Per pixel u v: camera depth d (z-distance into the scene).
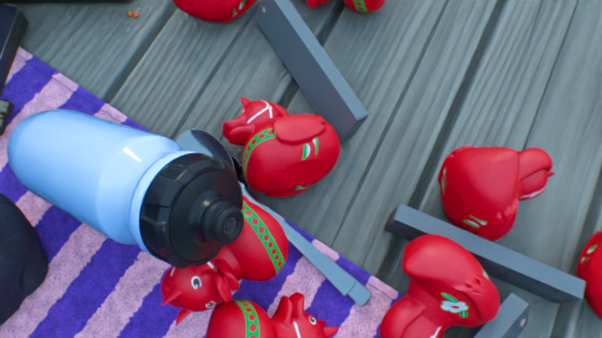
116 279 0.392
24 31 0.461
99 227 0.309
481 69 0.479
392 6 0.499
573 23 0.502
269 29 0.464
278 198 0.427
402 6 0.499
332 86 0.417
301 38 0.430
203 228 0.281
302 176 0.388
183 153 0.296
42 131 0.347
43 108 0.438
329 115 0.434
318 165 0.389
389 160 0.443
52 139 0.336
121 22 0.478
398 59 0.478
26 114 0.435
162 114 0.447
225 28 0.480
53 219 0.406
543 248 0.423
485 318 0.345
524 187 0.389
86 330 0.379
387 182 0.436
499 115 0.463
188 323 0.384
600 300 0.370
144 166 0.298
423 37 0.488
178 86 0.457
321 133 0.381
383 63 0.476
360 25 0.489
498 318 0.364
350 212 0.426
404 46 0.484
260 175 0.372
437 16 0.497
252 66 0.467
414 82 0.471
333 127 0.436
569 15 0.505
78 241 0.401
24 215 0.375
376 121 0.455
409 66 0.476
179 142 0.410
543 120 0.463
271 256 0.341
